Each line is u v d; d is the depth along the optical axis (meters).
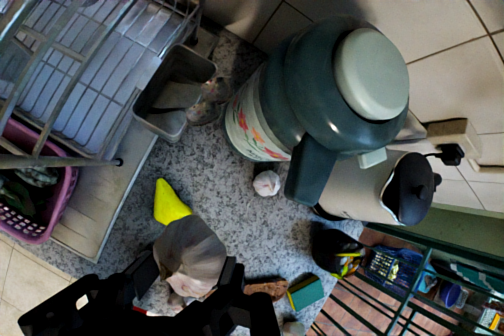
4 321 0.927
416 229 0.803
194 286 0.150
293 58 0.183
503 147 0.295
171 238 0.154
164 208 0.396
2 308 0.929
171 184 0.430
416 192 0.298
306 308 0.527
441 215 0.727
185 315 0.097
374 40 0.164
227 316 0.120
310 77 0.172
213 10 0.400
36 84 0.339
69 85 0.133
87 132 0.375
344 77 0.165
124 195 0.402
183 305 0.391
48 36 0.088
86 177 0.382
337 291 1.579
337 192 0.412
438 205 0.730
